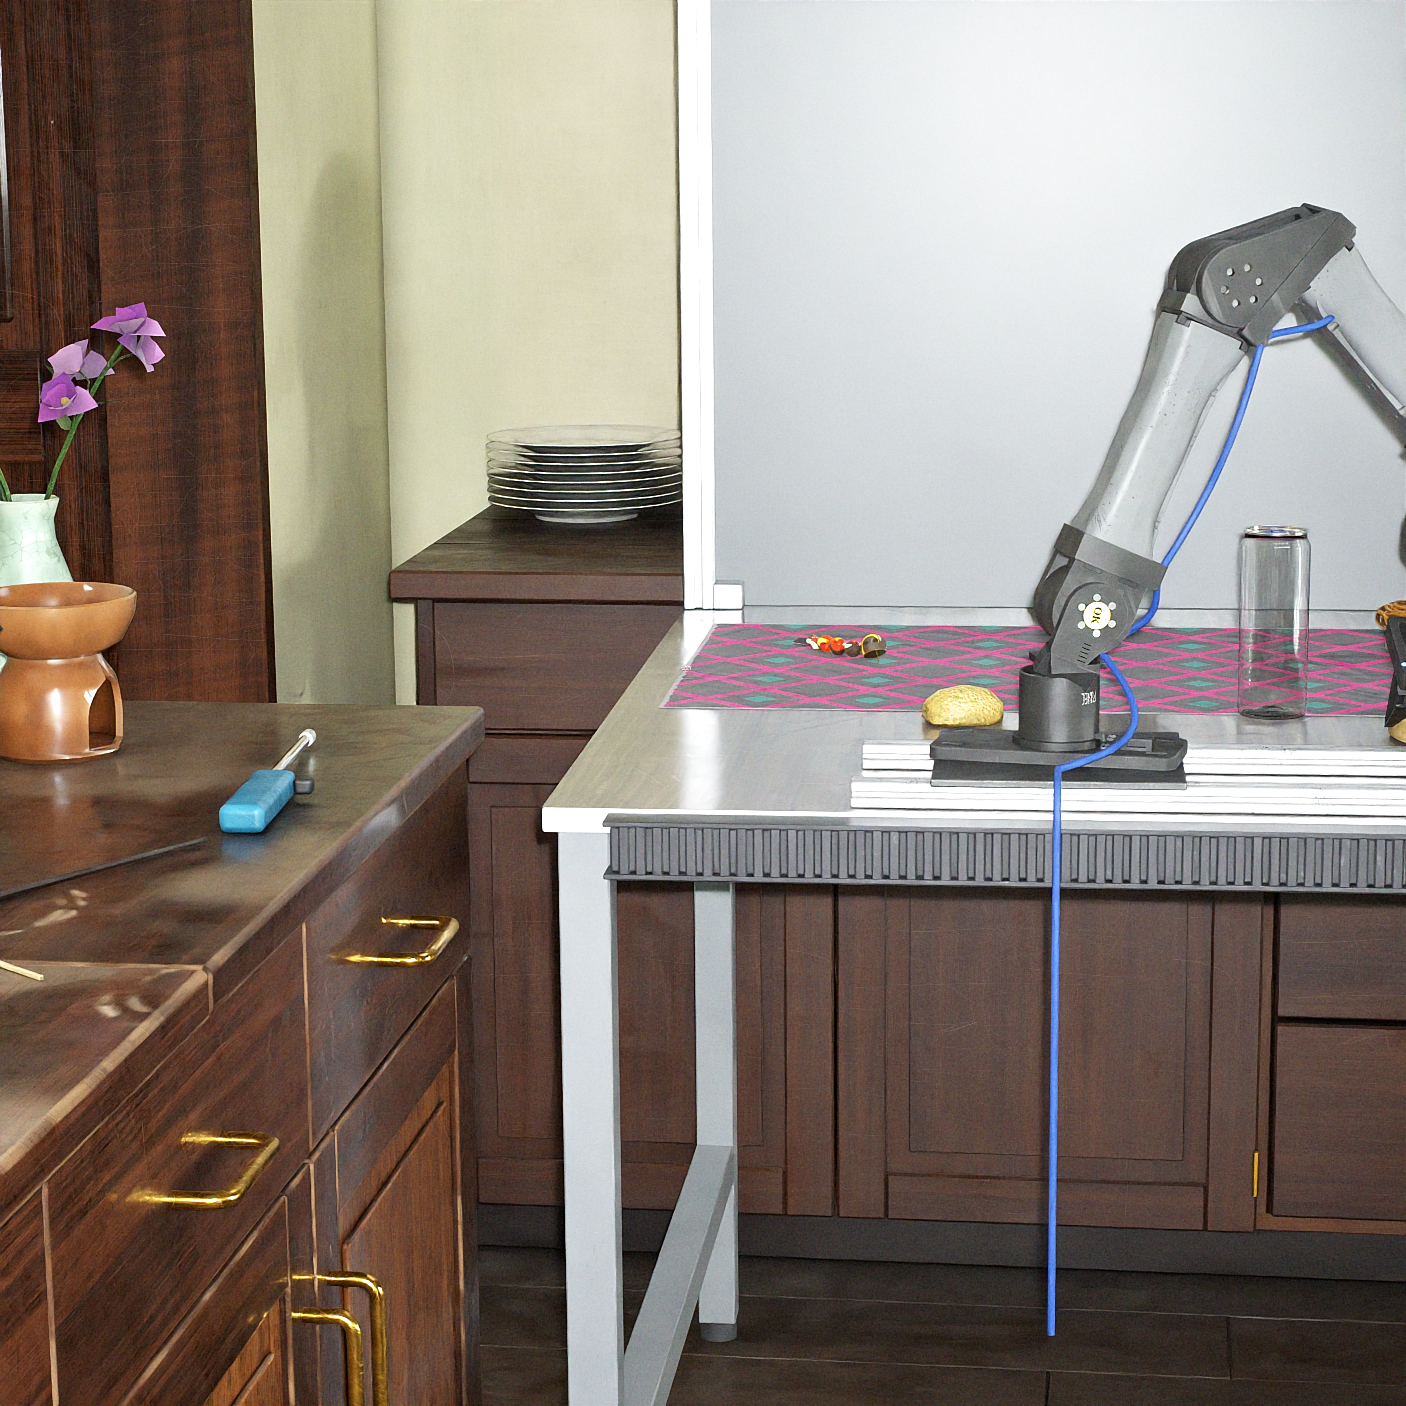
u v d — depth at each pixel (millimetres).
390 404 4142
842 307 3270
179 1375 1756
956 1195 3579
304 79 3709
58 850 2031
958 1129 3566
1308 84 3176
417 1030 2325
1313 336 3222
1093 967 3510
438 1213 2415
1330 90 3175
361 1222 2181
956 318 3259
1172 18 3179
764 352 3287
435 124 4065
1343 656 3008
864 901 3530
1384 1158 3504
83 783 2224
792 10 3219
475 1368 2551
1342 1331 3459
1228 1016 3498
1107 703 2796
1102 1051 3527
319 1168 2051
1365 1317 3494
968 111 3218
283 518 3649
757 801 2436
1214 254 2367
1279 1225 3557
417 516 4165
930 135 3227
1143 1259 3628
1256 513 3262
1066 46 3196
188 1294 1770
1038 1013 3529
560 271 4079
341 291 3895
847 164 3242
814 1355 3406
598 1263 2498
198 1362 1791
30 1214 1514
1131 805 2384
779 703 2811
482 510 4151
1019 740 2446
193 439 3514
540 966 3597
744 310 3282
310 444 3762
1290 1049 3496
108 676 2313
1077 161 3216
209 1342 1812
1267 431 3245
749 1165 3612
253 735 2382
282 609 3652
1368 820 2356
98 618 2269
